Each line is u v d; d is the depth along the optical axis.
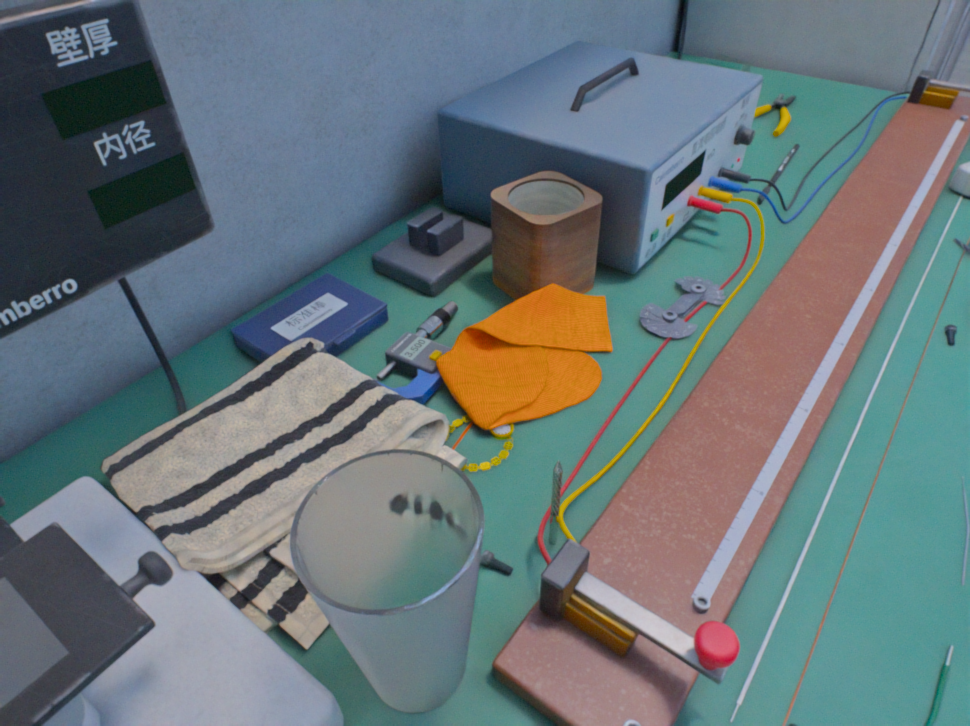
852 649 0.401
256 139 0.617
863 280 0.654
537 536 0.465
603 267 0.715
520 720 0.375
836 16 1.088
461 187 0.764
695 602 0.400
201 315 0.644
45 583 0.305
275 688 0.348
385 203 0.794
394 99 0.739
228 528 0.439
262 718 0.337
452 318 0.654
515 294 0.669
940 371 0.580
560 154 0.654
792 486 0.472
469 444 0.531
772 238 0.750
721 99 0.723
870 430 0.531
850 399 0.558
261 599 0.420
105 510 0.437
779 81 1.120
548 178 0.657
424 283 0.674
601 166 0.633
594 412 0.554
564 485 0.489
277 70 0.606
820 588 0.431
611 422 0.545
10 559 0.315
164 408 0.570
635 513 0.456
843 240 0.710
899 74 1.079
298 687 0.348
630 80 0.774
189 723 0.337
